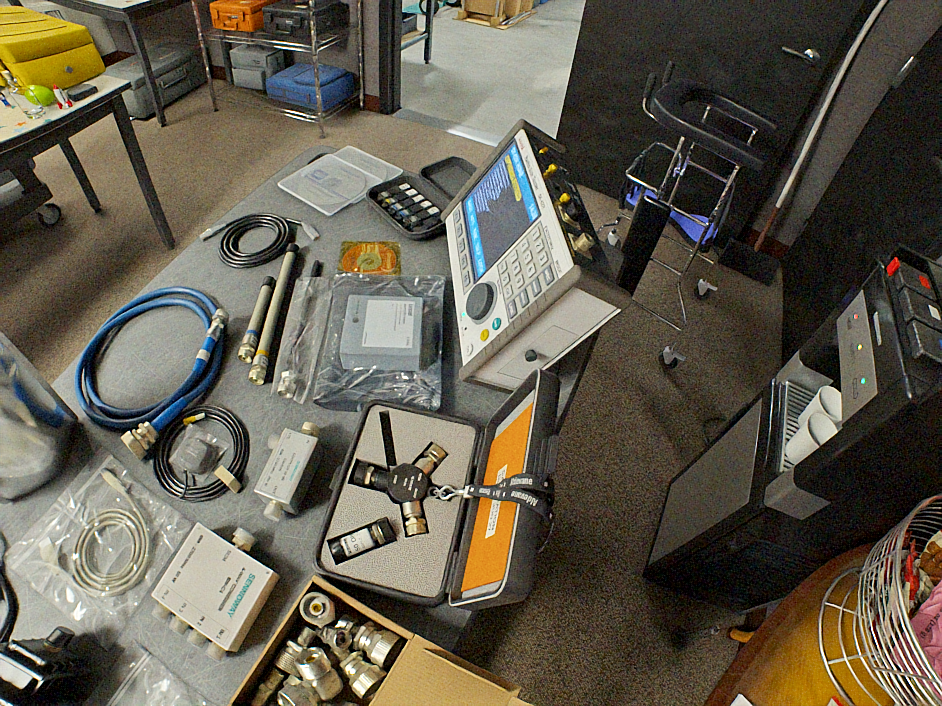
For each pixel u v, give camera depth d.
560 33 3.874
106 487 0.464
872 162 1.419
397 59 2.393
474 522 0.463
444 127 2.561
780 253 2.168
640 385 1.662
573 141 2.192
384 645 0.386
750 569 0.962
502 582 0.321
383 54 2.319
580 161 2.249
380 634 0.397
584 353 0.651
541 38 3.713
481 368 0.548
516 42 3.574
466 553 0.443
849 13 1.241
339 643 0.391
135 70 2.360
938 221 0.972
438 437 0.525
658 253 2.100
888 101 1.401
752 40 1.468
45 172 2.143
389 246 0.738
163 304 0.623
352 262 0.708
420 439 0.522
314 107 2.351
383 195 0.791
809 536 0.775
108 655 0.364
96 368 0.554
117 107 1.294
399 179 0.817
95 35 2.844
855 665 0.483
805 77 1.451
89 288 1.675
